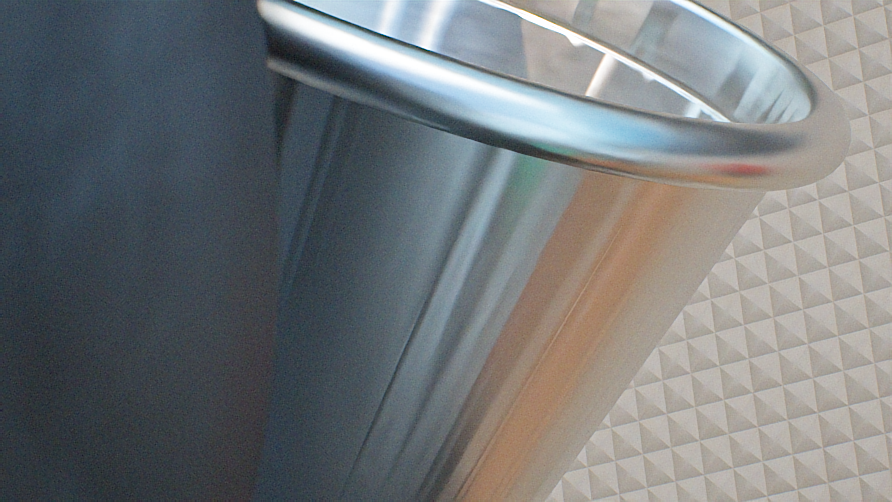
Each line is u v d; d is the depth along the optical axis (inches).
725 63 5.36
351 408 4.48
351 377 4.45
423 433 4.55
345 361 4.43
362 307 4.38
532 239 4.36
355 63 4.07
